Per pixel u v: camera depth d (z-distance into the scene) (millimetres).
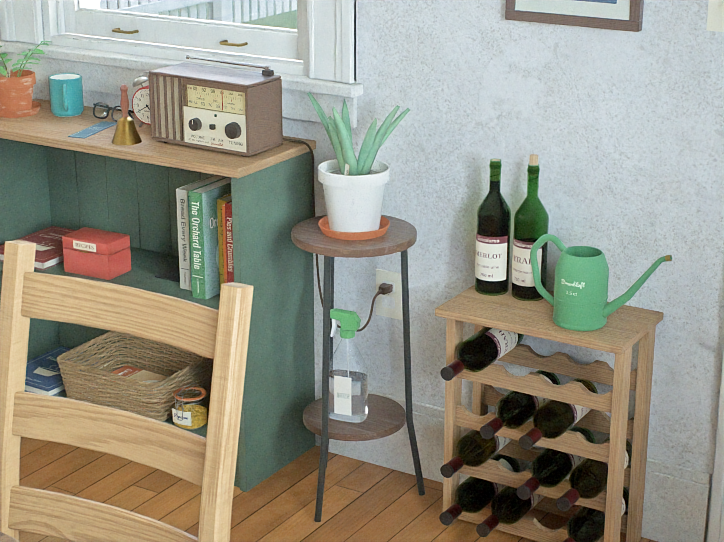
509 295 3257
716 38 2938
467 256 3384
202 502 1962
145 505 3473
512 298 3239
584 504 3181
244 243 3348
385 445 3641
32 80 3742
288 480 3594
